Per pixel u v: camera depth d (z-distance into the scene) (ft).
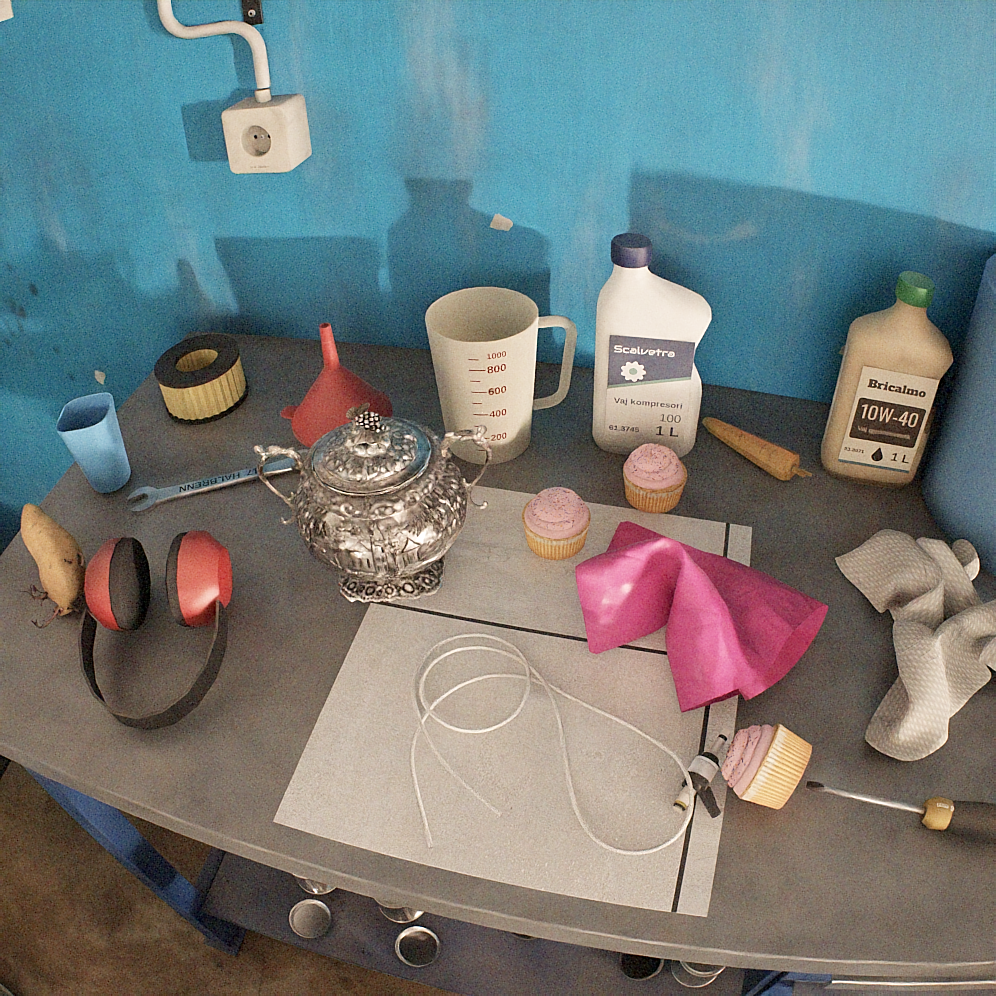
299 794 1.927
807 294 2.741
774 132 2.362
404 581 2.389
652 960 3.569
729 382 3.091
